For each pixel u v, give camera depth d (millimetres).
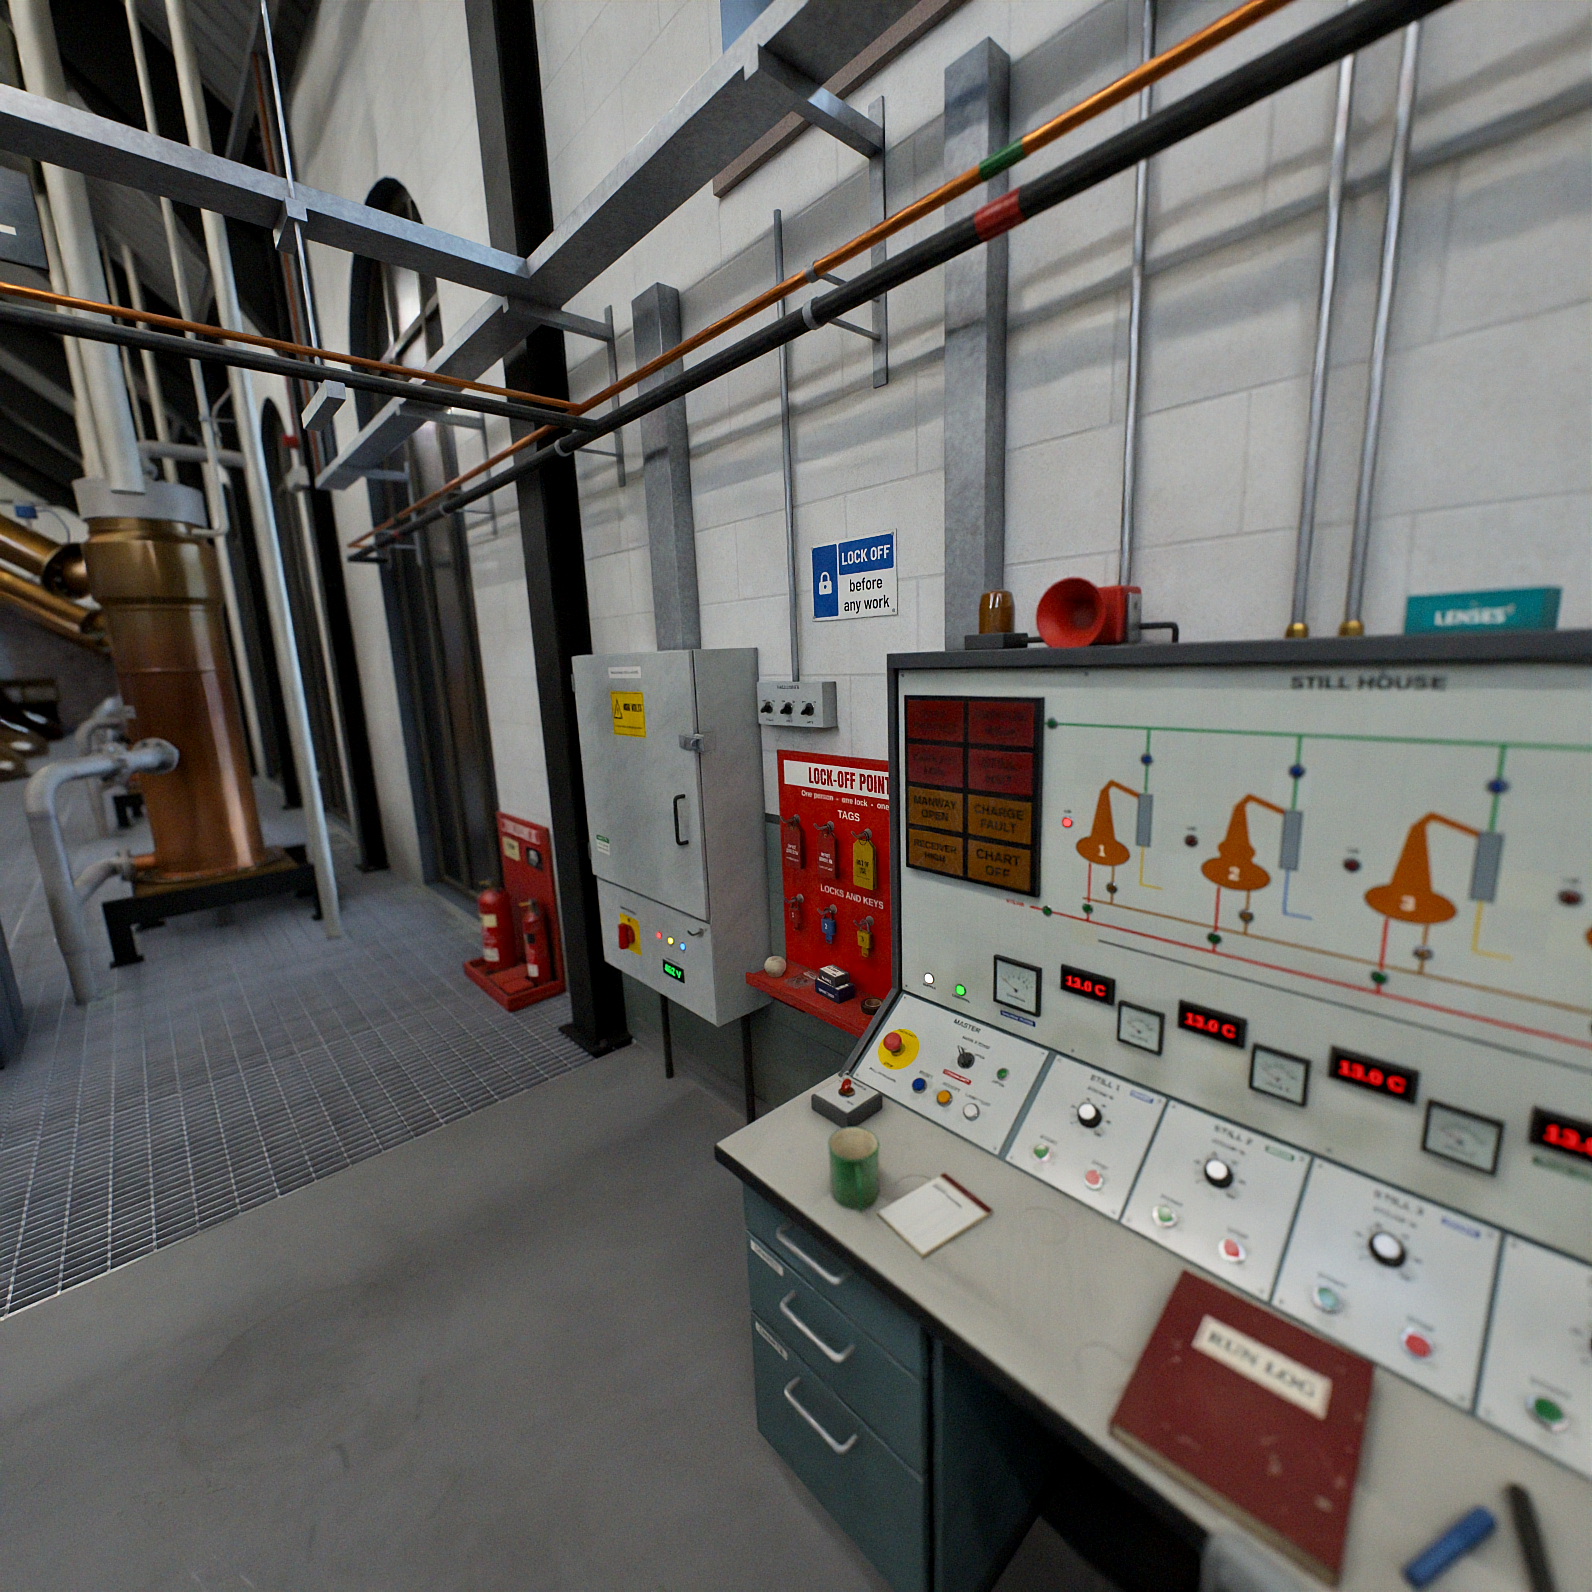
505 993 3524
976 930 1436
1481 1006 892
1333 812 972
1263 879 1047
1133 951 1206
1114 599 1238
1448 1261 914
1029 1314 968
